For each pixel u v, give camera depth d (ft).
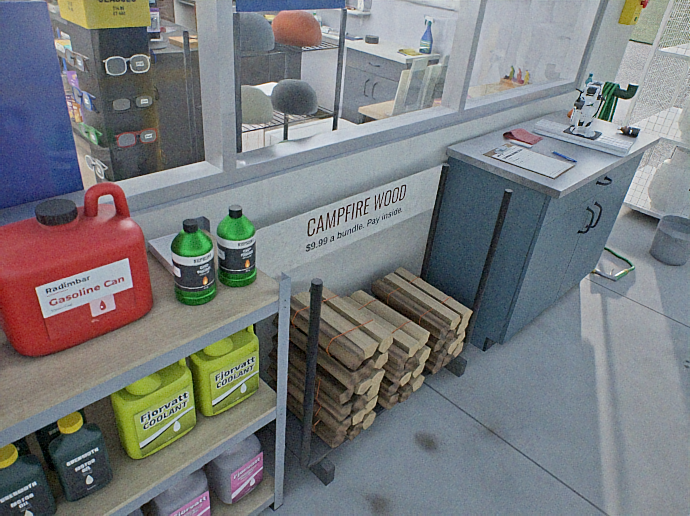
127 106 5.221
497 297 7.879
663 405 7.763
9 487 3.473
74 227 3.340
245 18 5.382
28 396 3.156
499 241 7.524
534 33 11.793
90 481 3.968
